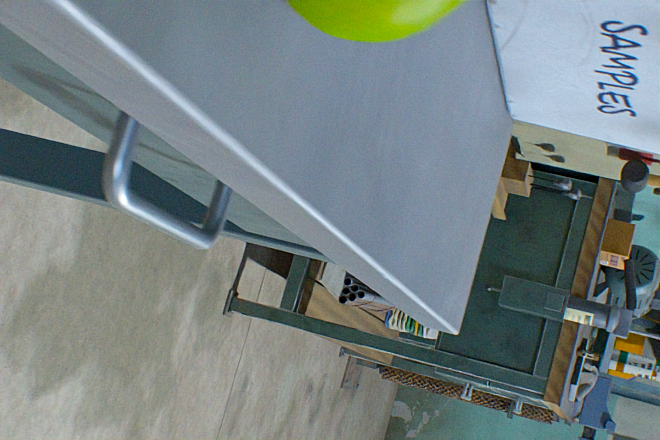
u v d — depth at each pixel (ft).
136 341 8.764
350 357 15.824
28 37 0.922
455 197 2.551
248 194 1.483
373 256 1.907
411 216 2.132
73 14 0.821
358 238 1.778
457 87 2.266
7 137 3.308
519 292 9.656
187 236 1.996
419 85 1.936
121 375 8.645
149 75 0.958
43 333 7.325
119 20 0.880
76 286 7.607
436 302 2.641
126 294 8.389
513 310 10.096
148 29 0.931
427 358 10.058
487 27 2.431
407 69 1.825
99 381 8.298
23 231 6.795
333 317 11.563
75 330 7.744
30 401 7.373
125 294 8.373
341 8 1.029
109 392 8.510
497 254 10.215
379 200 1.853
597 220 9.914
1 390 6.987
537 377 9.834
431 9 1.036
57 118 6.863
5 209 6.549
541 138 8.844
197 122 1.091
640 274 10.689
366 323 13.107
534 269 10.123
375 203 1.832
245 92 1.171
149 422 9.404
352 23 1.044
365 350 13.401
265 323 11.804
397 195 1.974
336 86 1.473
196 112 1.067
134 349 8.763
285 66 1.268
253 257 10.943
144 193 3.188
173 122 1.120
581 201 10.028
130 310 8.523
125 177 1.704
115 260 8.080
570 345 9.770
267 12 1.177
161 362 9.347
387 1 1.013
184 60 1.011
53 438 7.809
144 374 9.066
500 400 15.614
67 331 7.635
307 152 1.421
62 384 7.748
